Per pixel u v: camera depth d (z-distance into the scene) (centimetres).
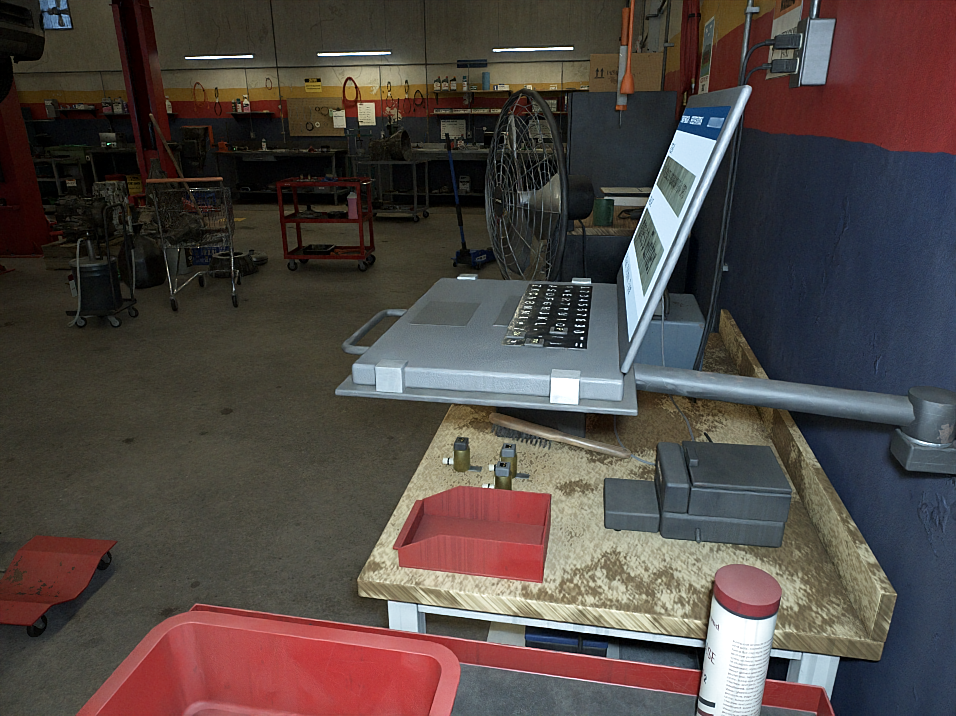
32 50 464.3
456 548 90.3
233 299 531.3
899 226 86.4
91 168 1230.5
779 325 140.9
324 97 1136.1
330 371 401.8
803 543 97.5
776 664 129.5
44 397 368.2
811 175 124.7
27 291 592.0
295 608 209.3
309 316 511.6
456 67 1083.2
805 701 74.2
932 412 59.5
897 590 81.4
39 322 502.5
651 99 337.4
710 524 95.7
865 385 94.4
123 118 1217.8
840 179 109.1
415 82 1102.7
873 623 78.8
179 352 436.3
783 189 143.7
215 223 549.2
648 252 62.6
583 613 85.8
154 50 999.6
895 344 85.7
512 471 114.8
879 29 96.5
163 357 427.5
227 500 268.3
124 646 194.9
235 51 1140.0
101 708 62.3
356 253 671.7
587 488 112.2
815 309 118.1
